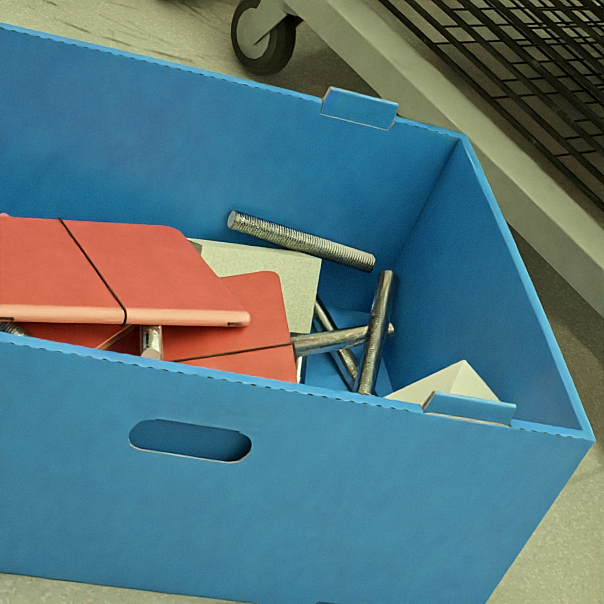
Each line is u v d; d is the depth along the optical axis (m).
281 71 1.873
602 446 1.526
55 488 1.069
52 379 1.005
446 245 1.411
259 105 1.364
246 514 1.118
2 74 1.300
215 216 1.436
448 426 1.097
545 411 1.196
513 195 1.534
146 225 1.384
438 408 1.089
